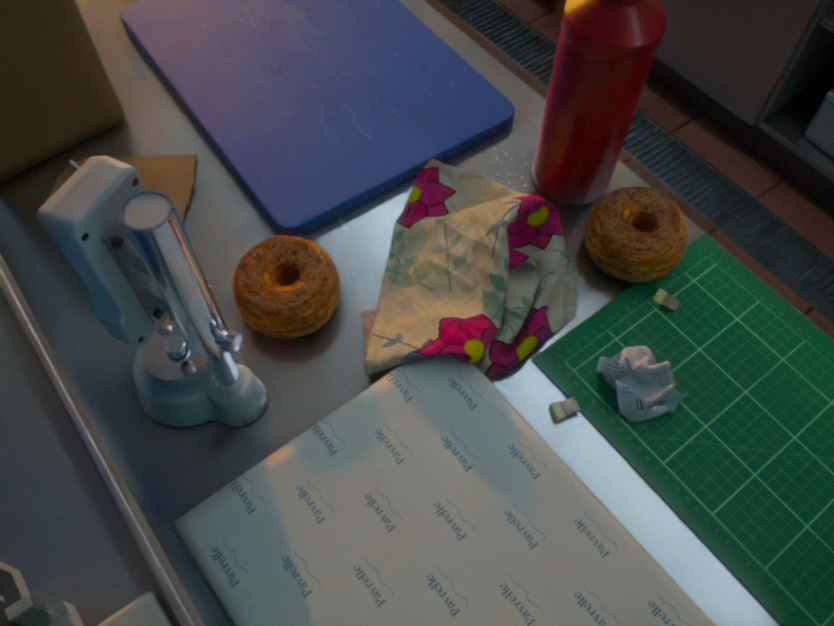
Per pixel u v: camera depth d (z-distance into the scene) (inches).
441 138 27.62
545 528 19.25
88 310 24.04
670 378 22.30
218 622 18.93
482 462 20.22
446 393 21.36
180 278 15.63
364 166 26.80
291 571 18.59
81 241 14.66
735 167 74.76
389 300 24.23
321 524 19.25
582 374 22.87
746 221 74.39
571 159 24.77
